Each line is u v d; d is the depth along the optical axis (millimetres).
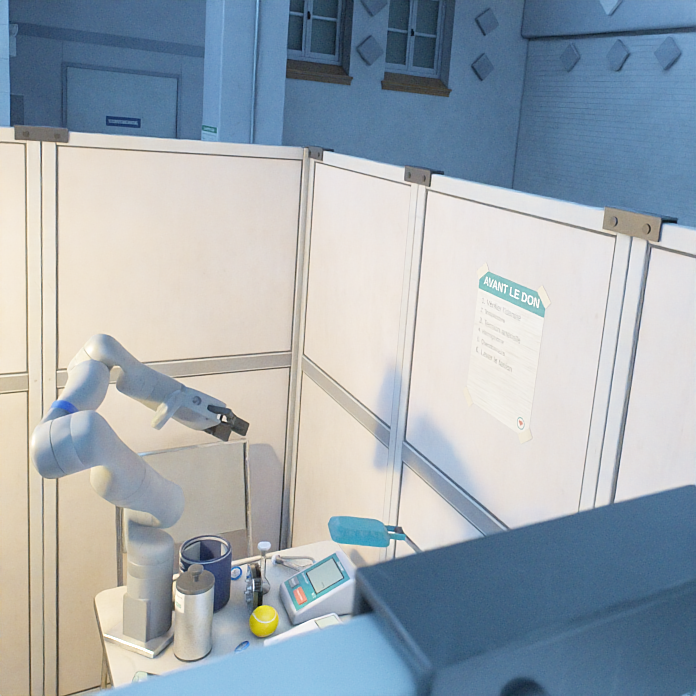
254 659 158
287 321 2377
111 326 2104
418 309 1750
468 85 10896
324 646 164
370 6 9801
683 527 214
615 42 9636
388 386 1887
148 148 2054
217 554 1771
